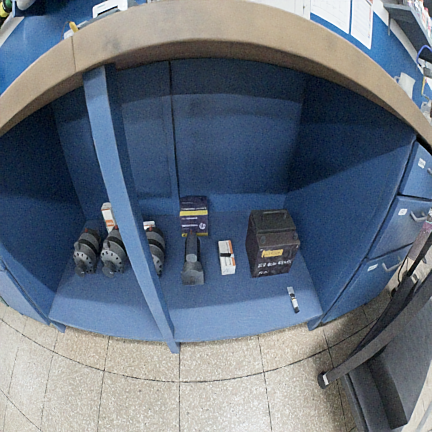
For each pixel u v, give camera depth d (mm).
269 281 774
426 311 326
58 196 754
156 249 727
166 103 709
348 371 398
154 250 717
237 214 1075
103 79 171
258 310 688
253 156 903
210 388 625
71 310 642
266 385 615
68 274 770
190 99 733
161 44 134
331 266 609
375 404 284
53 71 119
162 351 727
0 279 397
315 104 635
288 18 117
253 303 710
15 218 434
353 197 473
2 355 439
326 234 648
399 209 293
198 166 922
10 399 307
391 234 351
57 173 736
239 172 953
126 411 529
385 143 299
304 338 728
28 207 520
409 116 142
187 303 717
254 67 657
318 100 607
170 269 827
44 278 609
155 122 777
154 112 750
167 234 974
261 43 135
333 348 660
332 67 139
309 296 704
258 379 637
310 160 743
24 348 552
